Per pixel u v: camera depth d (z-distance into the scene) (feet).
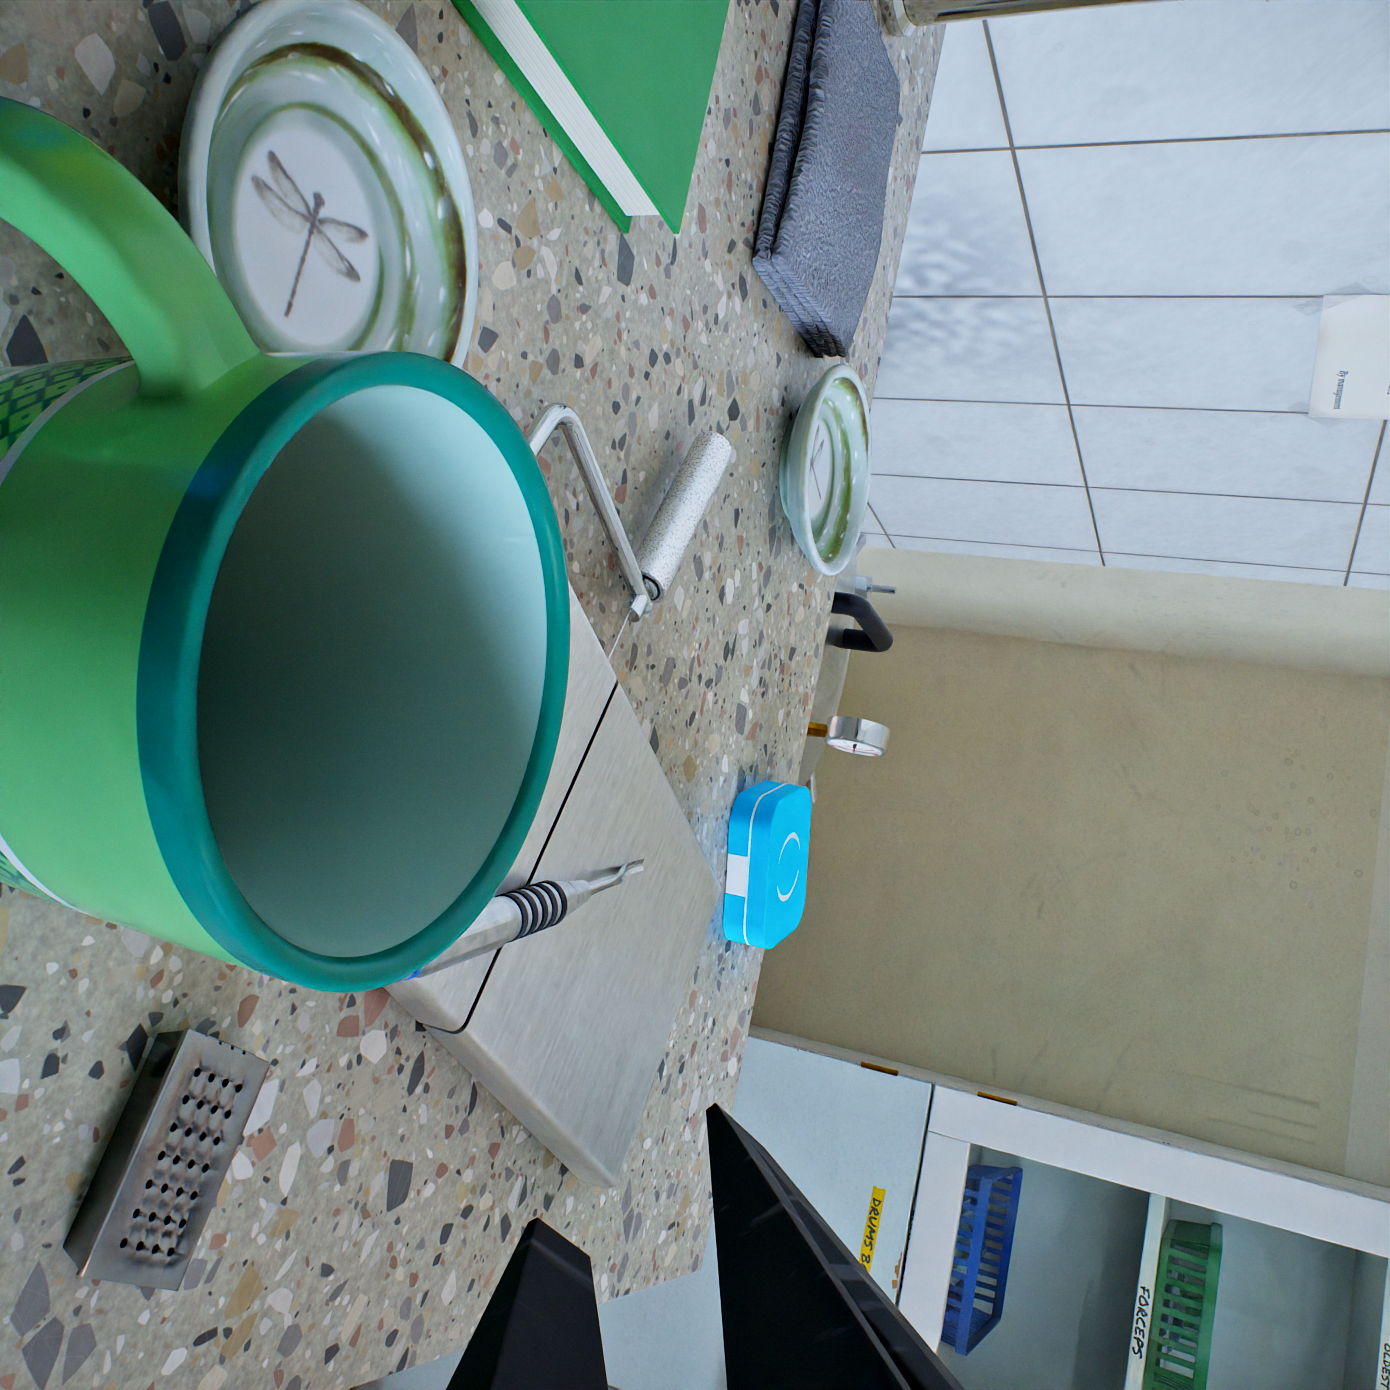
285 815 0.749
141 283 0.515
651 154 1.345
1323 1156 5.859
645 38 1.307
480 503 0.711
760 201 1.789
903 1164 5.242
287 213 0.941
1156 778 6.578
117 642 0.494
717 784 1.882
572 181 1.340
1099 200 3.263
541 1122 1.393
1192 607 6.006
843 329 1.971
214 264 0.876
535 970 1.325
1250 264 3.371
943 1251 5.097
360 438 0.693
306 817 0.745
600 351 1.432
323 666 0.793
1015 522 5.399
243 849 0.725
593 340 1.415
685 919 1.668
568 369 1.374
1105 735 6.732
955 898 6.794
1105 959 6.435
